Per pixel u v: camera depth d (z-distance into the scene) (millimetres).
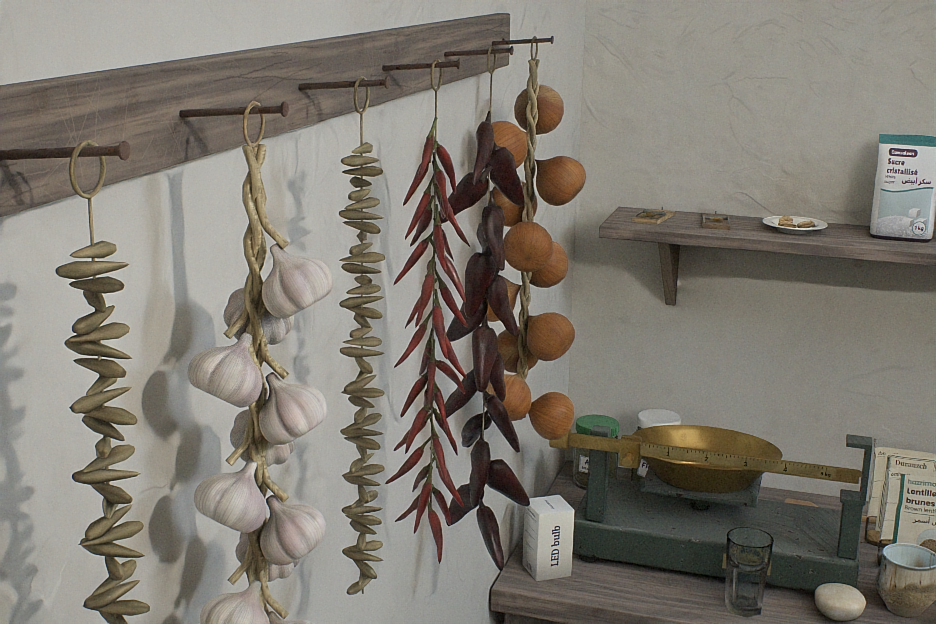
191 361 873
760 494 2345
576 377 2441
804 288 2267
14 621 779
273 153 1069
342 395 1282
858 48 2135
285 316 869
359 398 1114
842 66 2150
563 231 2261
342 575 1335
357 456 1343
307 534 910
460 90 1570
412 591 1586
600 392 2435
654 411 2331
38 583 800
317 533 915
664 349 2374
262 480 930
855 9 2120
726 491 2038
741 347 2330
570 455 2488
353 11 1209
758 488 2065
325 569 1285
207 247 972
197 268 960
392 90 1269
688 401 2387
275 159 1074
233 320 903
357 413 1103
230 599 919
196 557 1006
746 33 2182
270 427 883
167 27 883
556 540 1994
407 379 1481
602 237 2157
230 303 908
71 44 776
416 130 1423
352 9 1206
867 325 2251
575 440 2000
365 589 1411
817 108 2180
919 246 2048
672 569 2020
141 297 886
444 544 1708
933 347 2227
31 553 789
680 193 2288
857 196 2198
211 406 1005
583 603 1938
